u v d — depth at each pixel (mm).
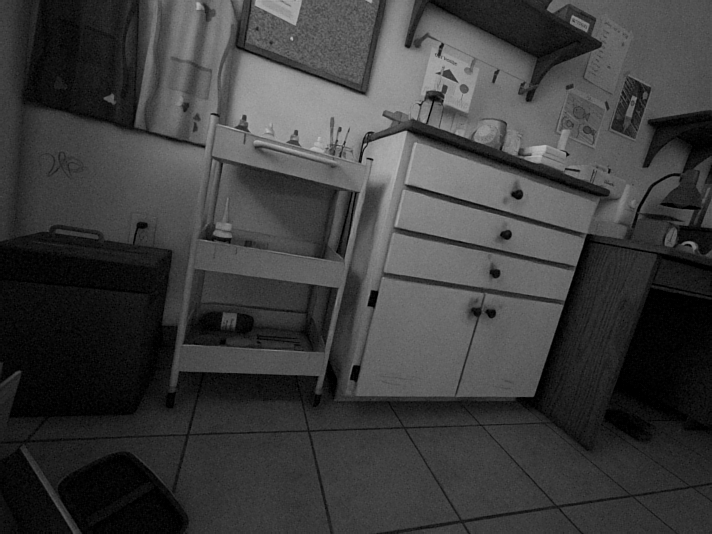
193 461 743
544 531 777
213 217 1096
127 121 990
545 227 1131
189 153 1086
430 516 744
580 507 877
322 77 1157
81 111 949
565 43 1293
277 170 844
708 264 1089
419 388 1071
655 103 1723
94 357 778
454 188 960
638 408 1589
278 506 684
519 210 1054
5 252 686
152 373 966
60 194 999
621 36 1560
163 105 1023
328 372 1261
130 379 814
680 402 1514
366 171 918
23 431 726
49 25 893
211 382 1035
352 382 1007
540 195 1069
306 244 1225
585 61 1525
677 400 1524
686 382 1505
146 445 757
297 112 1168
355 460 855
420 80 1289
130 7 929
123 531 574
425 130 881
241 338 991
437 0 1214
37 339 735
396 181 918
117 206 1052
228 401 967
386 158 1005
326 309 1361
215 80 1047
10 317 711
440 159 926
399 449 933
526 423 1226
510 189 1025
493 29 1308
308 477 771
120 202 1052
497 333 1133
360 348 991
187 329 1010
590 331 1193
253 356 925
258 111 1127
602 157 1683
